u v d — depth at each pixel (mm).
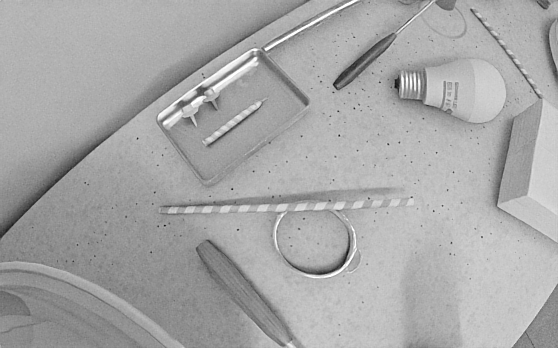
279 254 262
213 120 297
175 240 275
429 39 324
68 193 283
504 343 249
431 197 284
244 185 286
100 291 168
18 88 190
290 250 274
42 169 279
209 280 268
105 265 269
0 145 213
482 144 296
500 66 319
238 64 305
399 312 261
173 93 306
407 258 272
